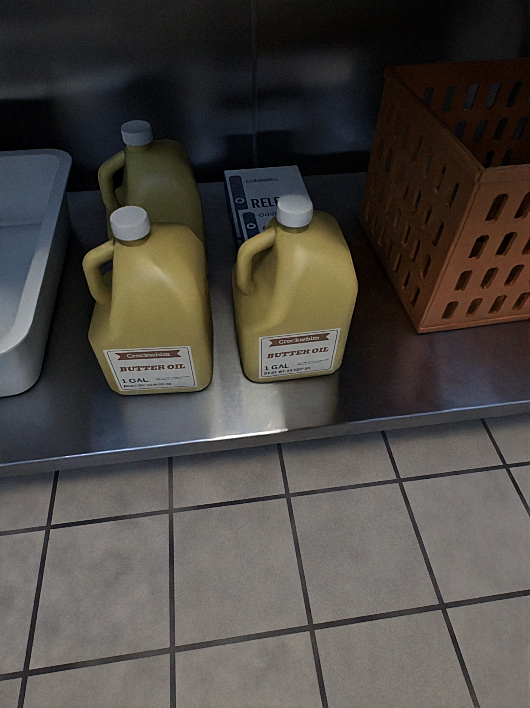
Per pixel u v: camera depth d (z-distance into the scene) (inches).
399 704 24.58
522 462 33.58
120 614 27.19
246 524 30.58
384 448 34.19
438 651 26.12
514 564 29.10
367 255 33.93
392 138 28.83
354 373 27.02
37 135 36.83
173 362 23.55
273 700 24.66
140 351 22.69
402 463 33.44
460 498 31.81
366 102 38.42
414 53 36.00
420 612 27.38
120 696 24.72
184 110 36.91
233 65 34.89
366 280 32.19
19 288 31.21
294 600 27.72
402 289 30.28
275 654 25.97
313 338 23.75
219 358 27.67
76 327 29.19
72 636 26.47
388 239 31.44
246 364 25.28
